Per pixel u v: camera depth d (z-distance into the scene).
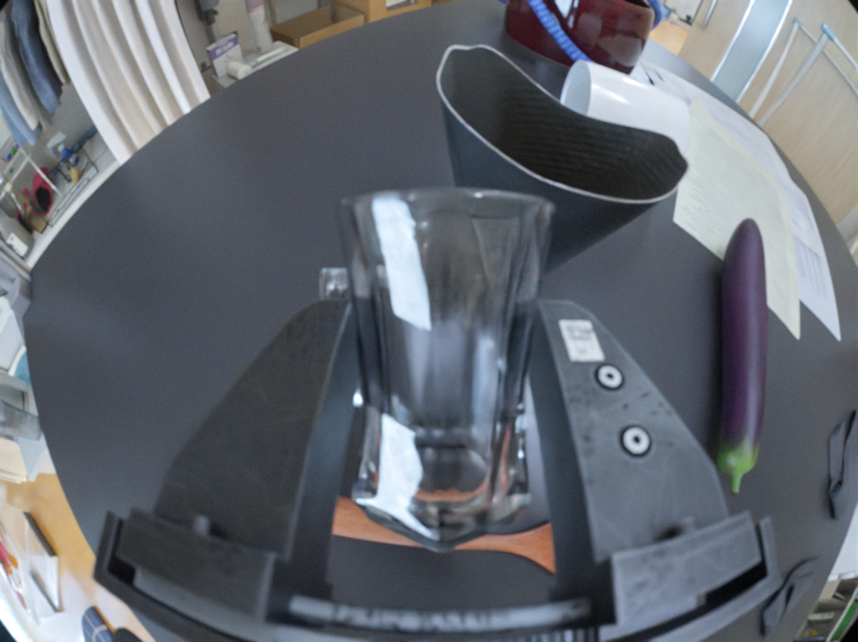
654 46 0.439
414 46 0.335
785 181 0.330
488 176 0.142
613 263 0.234
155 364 0.190
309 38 1.062
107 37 0.327
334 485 0.080
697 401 0.199
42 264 0.212
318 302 0.101
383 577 0.156
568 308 0.097
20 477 0.585
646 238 0.246
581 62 0.221
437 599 0.152
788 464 0.176
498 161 0.132
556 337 0.089
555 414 0.080
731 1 0.431
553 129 0.166
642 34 0.272
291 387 0.078
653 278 0.233
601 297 0.224
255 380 0.079
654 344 0.213
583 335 0.088
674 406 0.197
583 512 0.056
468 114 0.162
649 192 0.135
